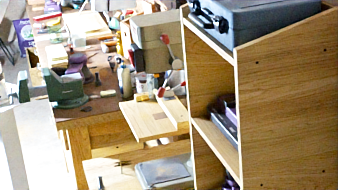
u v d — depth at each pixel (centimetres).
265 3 142.8
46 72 262.6
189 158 243.3
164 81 219.6
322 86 145.2
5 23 634.0
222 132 176.3
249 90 140.2
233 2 147.2
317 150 151.7
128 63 308.6
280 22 141.6
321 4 143.7
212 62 184.3
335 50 142.4
